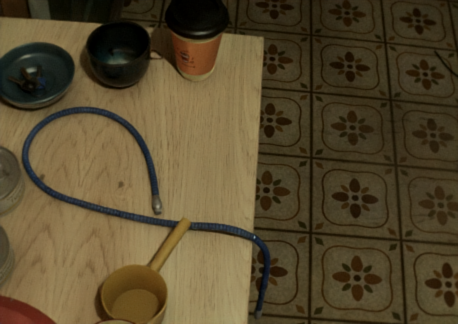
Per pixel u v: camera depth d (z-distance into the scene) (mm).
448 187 1917
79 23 1059
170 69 1014
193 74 986
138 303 810
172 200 893
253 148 942
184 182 908
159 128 955
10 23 1055
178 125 959
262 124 2011
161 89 993
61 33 1046
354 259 1783
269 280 1742
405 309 1710
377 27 2252
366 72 2140
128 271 790
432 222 1853
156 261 787
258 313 1025
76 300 812
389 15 2287
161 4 2267
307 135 1996
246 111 977
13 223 864
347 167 1940
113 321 737
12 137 937
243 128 960
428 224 1849
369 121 2034
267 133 1994
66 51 984
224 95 991
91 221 871
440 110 2070
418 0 2337
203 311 811
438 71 2158
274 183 1902
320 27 2239
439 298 1729
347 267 1770
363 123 2029
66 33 1047
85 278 828
